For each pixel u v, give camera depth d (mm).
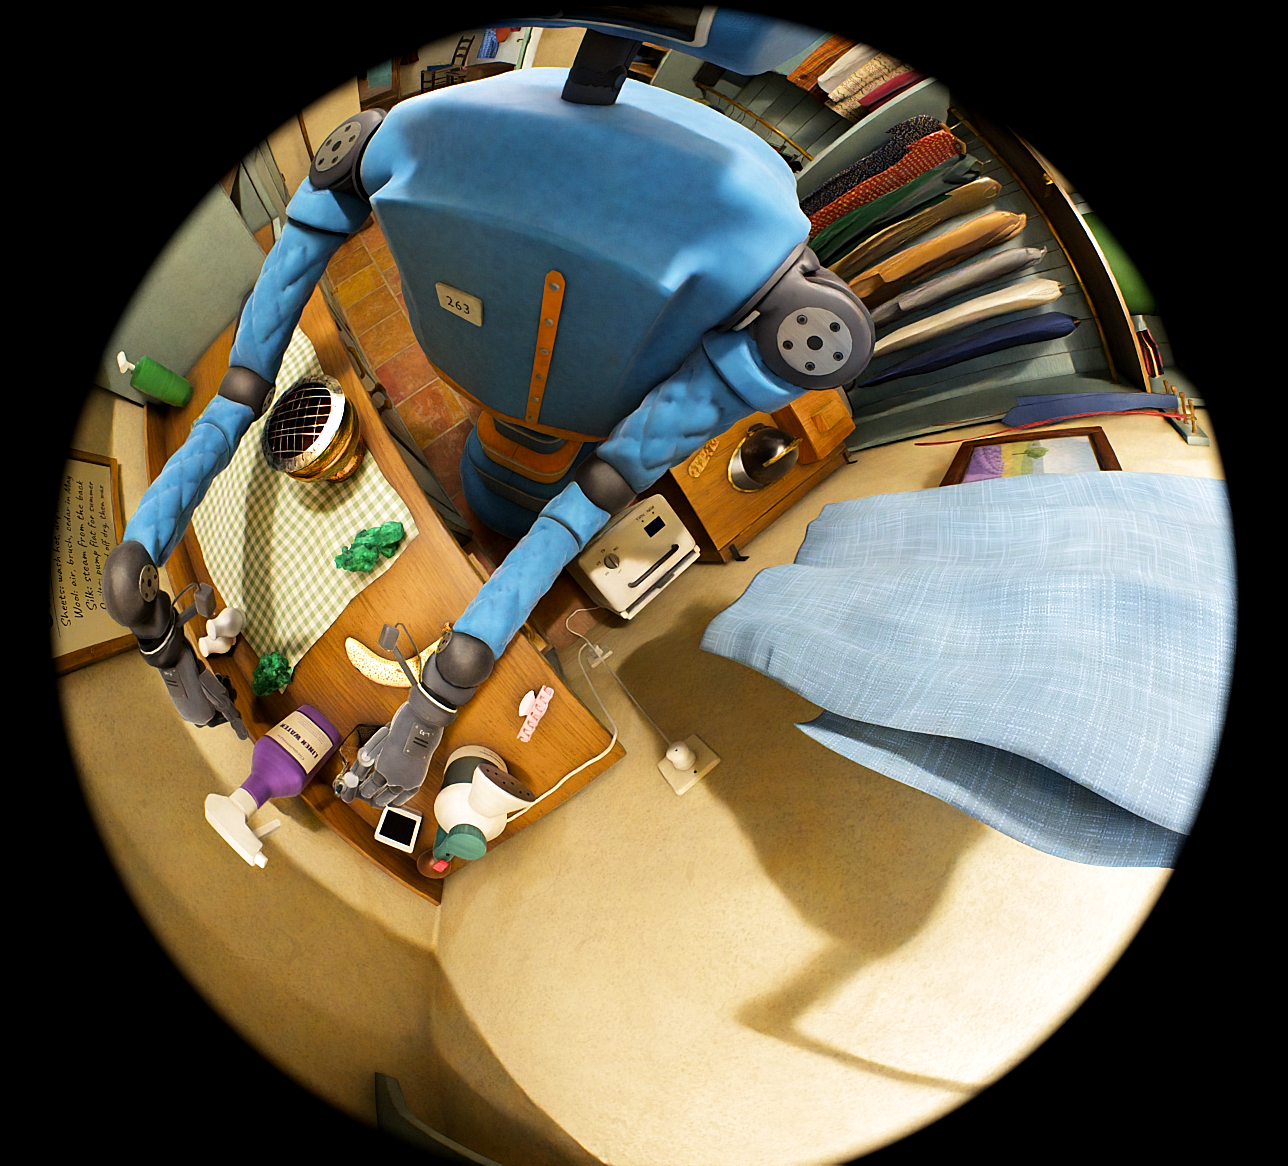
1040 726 57
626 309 198
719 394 269
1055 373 428
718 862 307
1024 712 66
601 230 138
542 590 405
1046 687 66
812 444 1021
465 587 440
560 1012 179
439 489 953
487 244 144
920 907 137
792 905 216
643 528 926
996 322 545
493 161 74
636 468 377
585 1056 118
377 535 353
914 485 728
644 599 966
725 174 88
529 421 432
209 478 130
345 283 735
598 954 250
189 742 134
